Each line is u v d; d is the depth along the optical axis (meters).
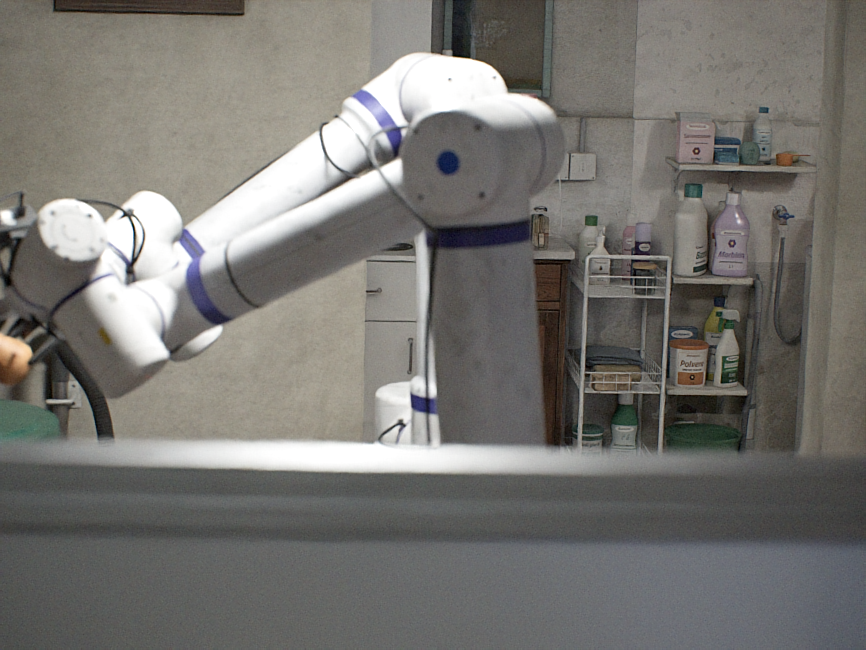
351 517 1.154
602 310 6.780
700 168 6.482
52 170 4.463
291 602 1.203
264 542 1.196
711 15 6.659
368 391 6.419
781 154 6.558
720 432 6.806
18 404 3.853
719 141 6.590
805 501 1.171
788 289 6.813
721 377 6.638
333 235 2.687
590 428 6.725
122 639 1.204
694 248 6.550
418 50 6.239
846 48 4.543
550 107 6.677
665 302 6.363
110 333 2.679
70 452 1.167
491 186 2.409
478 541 1.201
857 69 4.550
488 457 1.177
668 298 6.357
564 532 1.160
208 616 1.203
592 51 6.654
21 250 2.712
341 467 1.149
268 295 2.761
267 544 1.197
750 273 6.793
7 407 3.826
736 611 1.214
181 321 2.798
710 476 1.157
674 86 6.694
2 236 2.848
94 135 4.456
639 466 1.165
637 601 1.211
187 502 1.157
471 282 2.452
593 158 6.643
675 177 6.716
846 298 4.642
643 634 1.215
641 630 1.214
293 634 1.207
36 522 1.148
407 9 6.214
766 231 6.771
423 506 1.163
